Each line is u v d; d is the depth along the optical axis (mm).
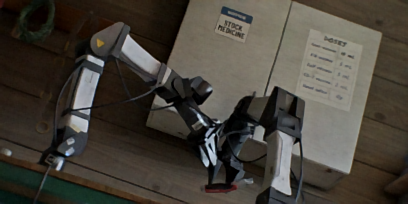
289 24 2517
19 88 2494
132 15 2670
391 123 2692
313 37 2514
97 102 2524
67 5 2616
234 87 2393
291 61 2466
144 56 1888
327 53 2500
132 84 2571
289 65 2459
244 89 2397
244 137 2088
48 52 2560
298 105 1886
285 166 1756
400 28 2849
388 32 2833
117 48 1810
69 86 2528
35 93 2497
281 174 1735
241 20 2489
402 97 2740
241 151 2460
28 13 2534
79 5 2647
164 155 2494
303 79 2448
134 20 2664
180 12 2709
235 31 2470
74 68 1801
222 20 2476
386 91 2738
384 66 2774
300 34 2510
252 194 2498
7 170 1542
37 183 1533
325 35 2525
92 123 2491
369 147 2641
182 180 2473
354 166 2603
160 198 2438
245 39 2465
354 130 2412
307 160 2361
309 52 2490
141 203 1523
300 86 2436
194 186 2472
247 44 2460
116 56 1803
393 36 2831
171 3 2716
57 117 2389
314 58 2484
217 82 2389
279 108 1855
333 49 2510
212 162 1999
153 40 2650
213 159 2004
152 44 2641
